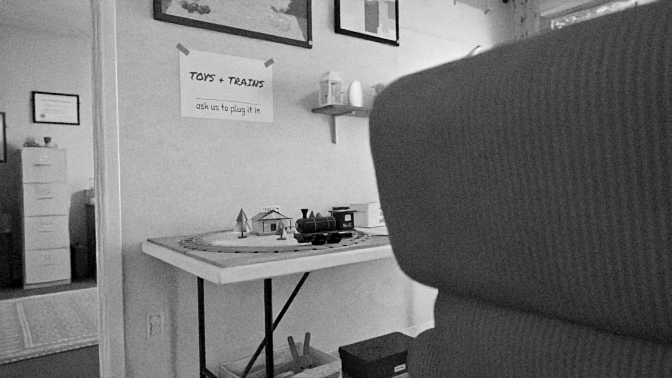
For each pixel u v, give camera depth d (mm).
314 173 2288
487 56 513
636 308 412
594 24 424
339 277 2386
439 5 2848
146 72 1805
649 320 409
